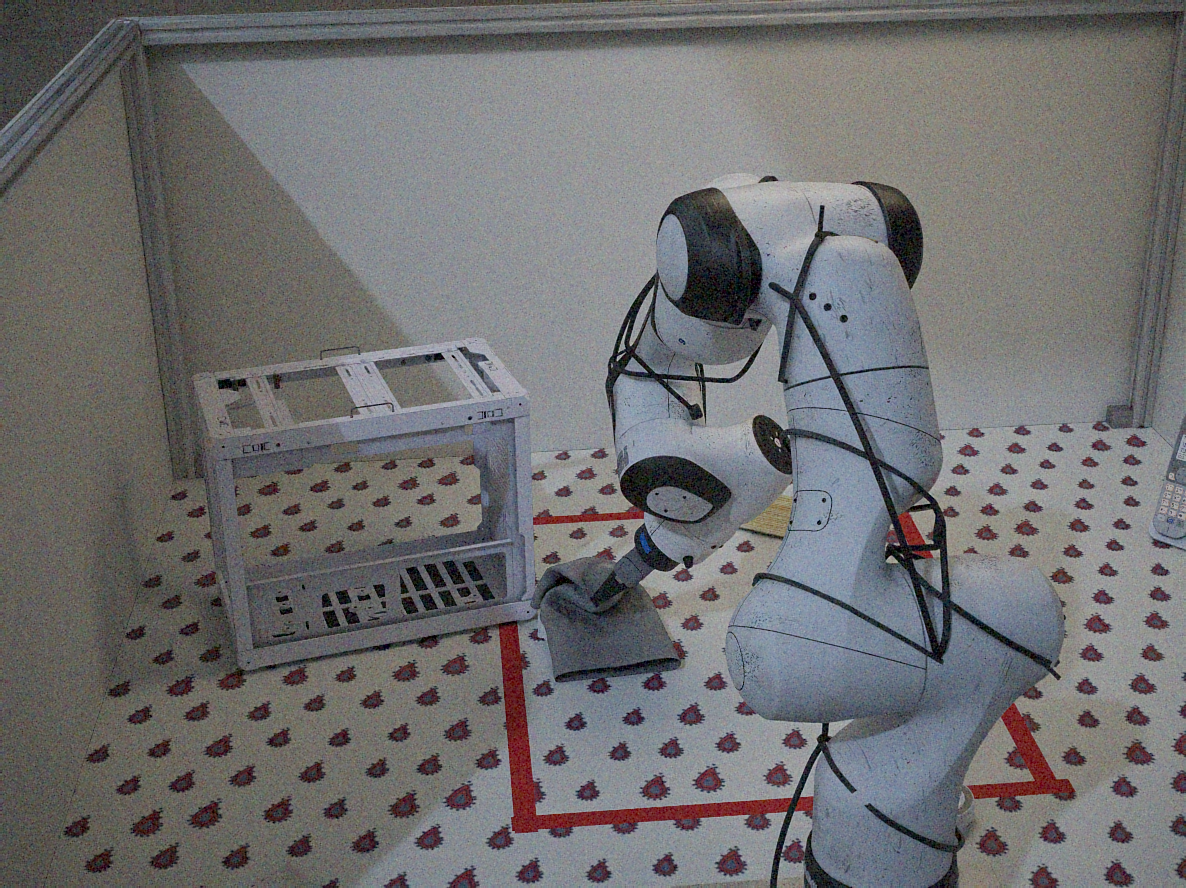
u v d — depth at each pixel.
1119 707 1.760
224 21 2.076
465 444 2.374
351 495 2.267
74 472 1.726
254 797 1.638
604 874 1.521
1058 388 2.429
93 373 1.842
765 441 1.655
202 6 2.376
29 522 1.536
